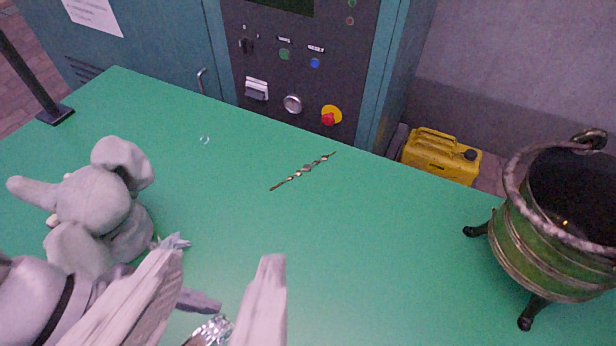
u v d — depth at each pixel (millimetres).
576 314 538
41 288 251
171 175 689
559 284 437
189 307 374
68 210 426
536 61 1407
